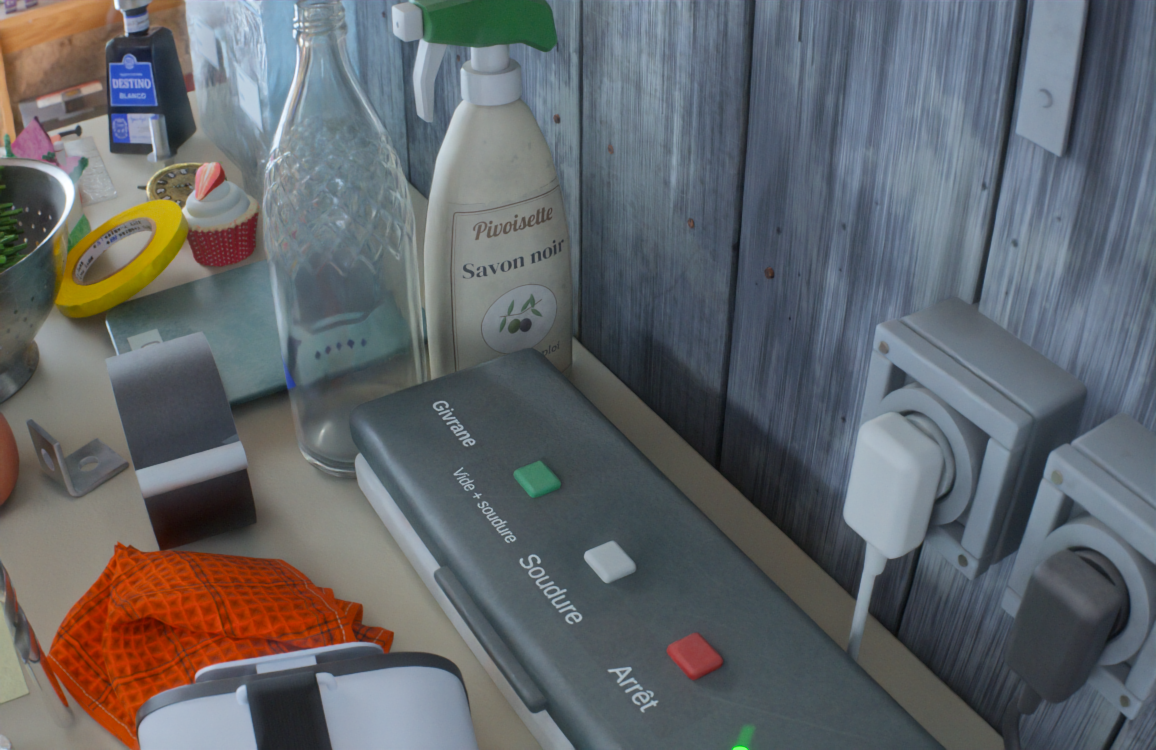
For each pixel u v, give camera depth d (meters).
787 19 0.534
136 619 0.527
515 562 0.544
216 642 0.536
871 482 0.455
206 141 1.126
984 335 0.464
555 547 0.553
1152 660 0.372
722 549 0.550
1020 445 0.423
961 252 0.480
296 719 0.427
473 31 0.621
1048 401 0.426
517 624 0.512
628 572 0.536
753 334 0.640
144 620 0.544
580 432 0.626
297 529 0.658
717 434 0.705
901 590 0.583
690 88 0.620
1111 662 0.388
